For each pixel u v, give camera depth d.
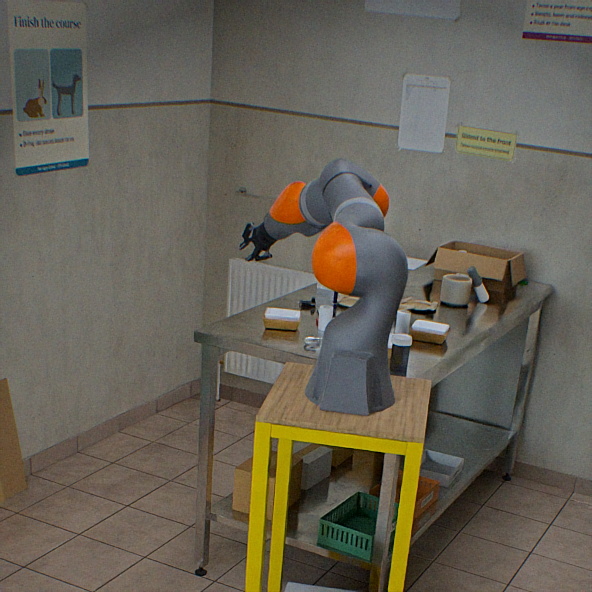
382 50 4.298
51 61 3.752
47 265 4.025
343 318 2.611
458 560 3.917
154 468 4.425
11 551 3.672
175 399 5.126
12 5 3.516
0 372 3.944
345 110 4.460
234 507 3.594
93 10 3.881
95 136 4.079
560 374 4.446
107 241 4.323
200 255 5.001
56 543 3.755
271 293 4.864
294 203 3.167
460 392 4.684
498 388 4.595
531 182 4.215
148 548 3.783
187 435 4.792
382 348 2.623
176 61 4.425
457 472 4.029
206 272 5.064
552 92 4.058
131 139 4.288
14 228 3.807
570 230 4.213
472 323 3.627
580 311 4.311
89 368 4.441
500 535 4.143
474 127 4.240
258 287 4.880
